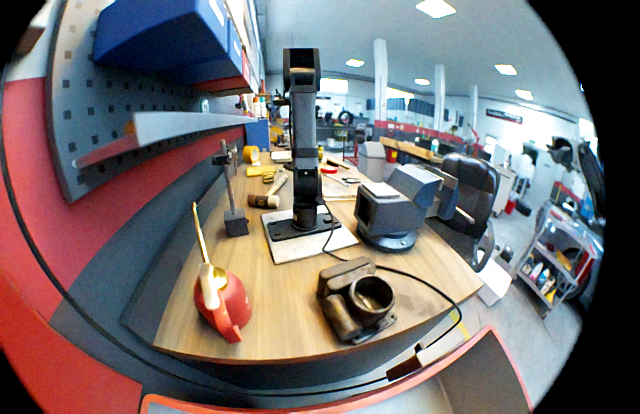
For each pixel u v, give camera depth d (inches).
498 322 21.53
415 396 6.75
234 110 36.46
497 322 21.78
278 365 9.60
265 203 22.12
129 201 8.83
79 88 2.79
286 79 13.21
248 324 9.36
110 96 4.94
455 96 219.91
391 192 13.63
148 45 4.18
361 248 15.18
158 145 10.44
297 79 13.16
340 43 156.45
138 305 7.07
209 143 24.93
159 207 12.47
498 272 33.44
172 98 11.39
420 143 191.30
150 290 8.58
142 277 9.20
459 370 5.65
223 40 6.77
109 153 3.97
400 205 13.19
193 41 5.45
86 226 5.14
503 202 63.03
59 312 2.25
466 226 35.03
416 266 12.34
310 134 14.51
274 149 62.13
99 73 3.59
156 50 4.96
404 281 11.25
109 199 6.99
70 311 2.91
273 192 25.25
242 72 14.23
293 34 139.64
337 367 12.59
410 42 108.93
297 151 14.75
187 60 7.59
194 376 11.02
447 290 9.44
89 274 4.82
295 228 17.02
